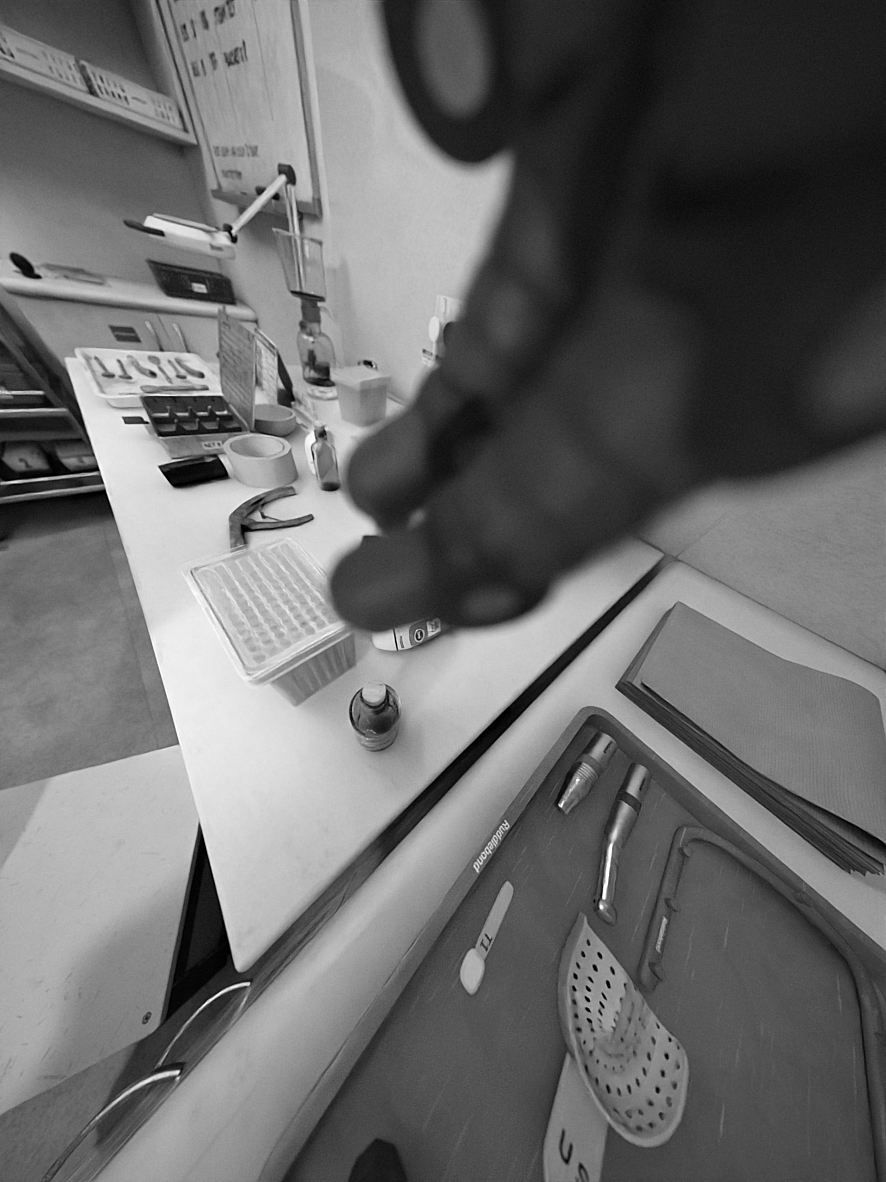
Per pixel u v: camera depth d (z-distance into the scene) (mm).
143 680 1057
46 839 574
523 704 765
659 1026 168
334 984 162
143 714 986
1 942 496
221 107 944
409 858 200
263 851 191
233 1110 138
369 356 904
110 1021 463
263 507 432
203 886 610
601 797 238
